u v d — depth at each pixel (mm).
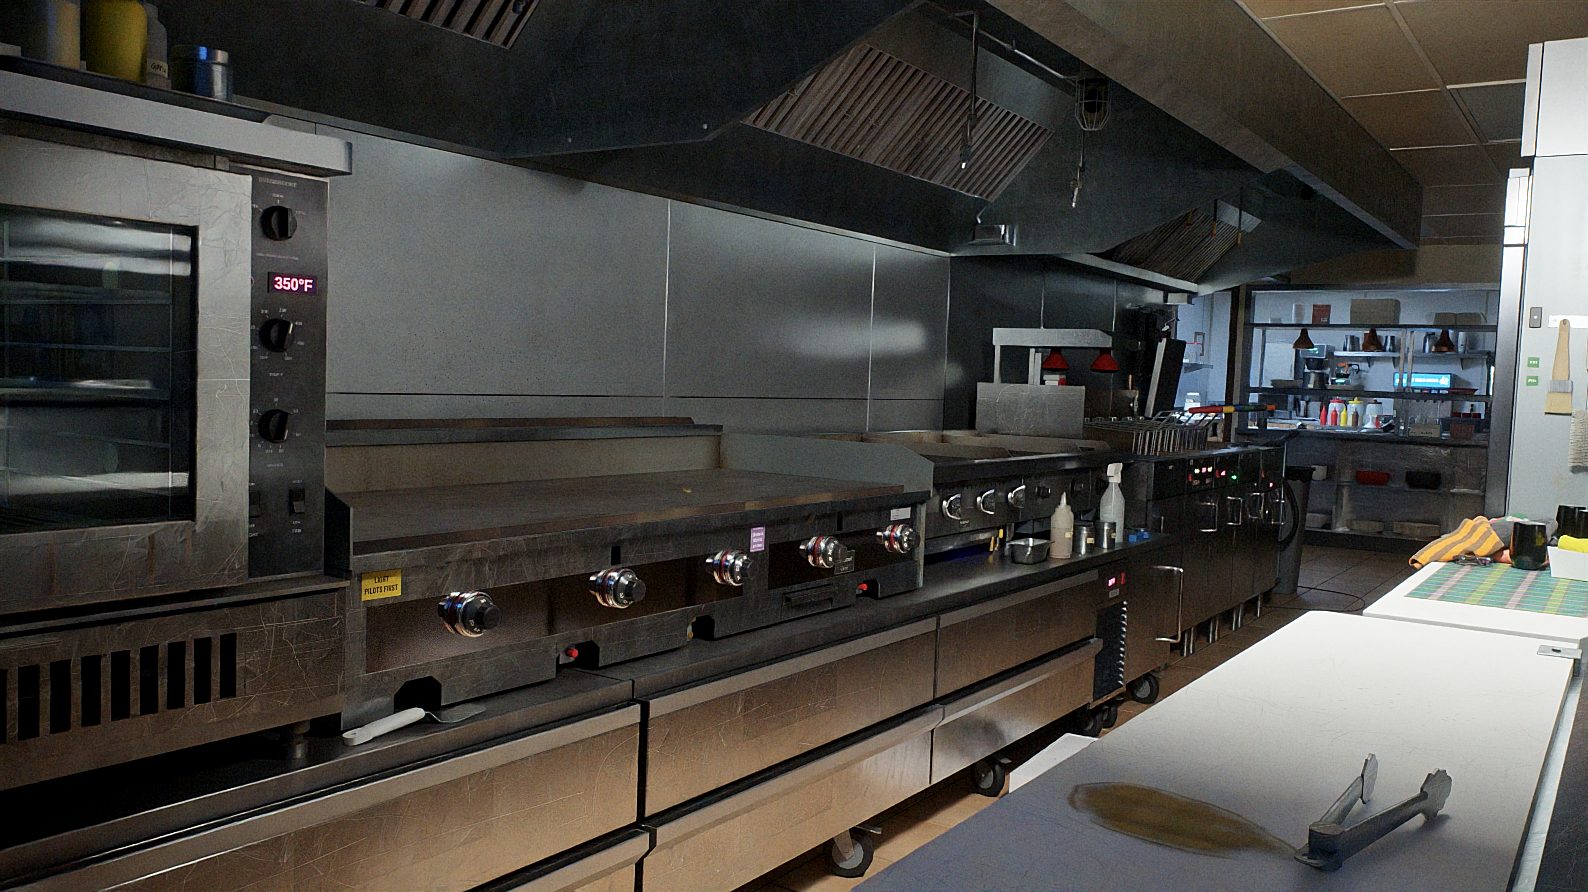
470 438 2844
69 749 1423
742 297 4140
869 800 2879
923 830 3358
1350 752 1012
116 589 1458
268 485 1692
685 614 2474
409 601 1916
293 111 2736
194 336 1519
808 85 3827
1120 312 7082
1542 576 2078
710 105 2854
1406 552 9684
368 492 2598
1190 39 3485
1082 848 779
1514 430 3107
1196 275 7658
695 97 2877
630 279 3683
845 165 4275
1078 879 730
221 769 1666
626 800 2171
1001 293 5778
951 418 5446
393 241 2985
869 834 3314
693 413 3968
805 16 2703
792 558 2779
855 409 4779
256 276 1657
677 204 3836
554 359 3449
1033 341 5202
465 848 1874
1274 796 894
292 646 1652
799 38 2713
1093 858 763
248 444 1584
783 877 3009
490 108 3087
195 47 1562
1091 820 830
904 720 2998
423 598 1937
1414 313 13968
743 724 2446
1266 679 1258
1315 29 4091
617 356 3659
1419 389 13715
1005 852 768
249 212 1564
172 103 1524
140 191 1450
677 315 3871
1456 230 8791
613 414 3661
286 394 1705
